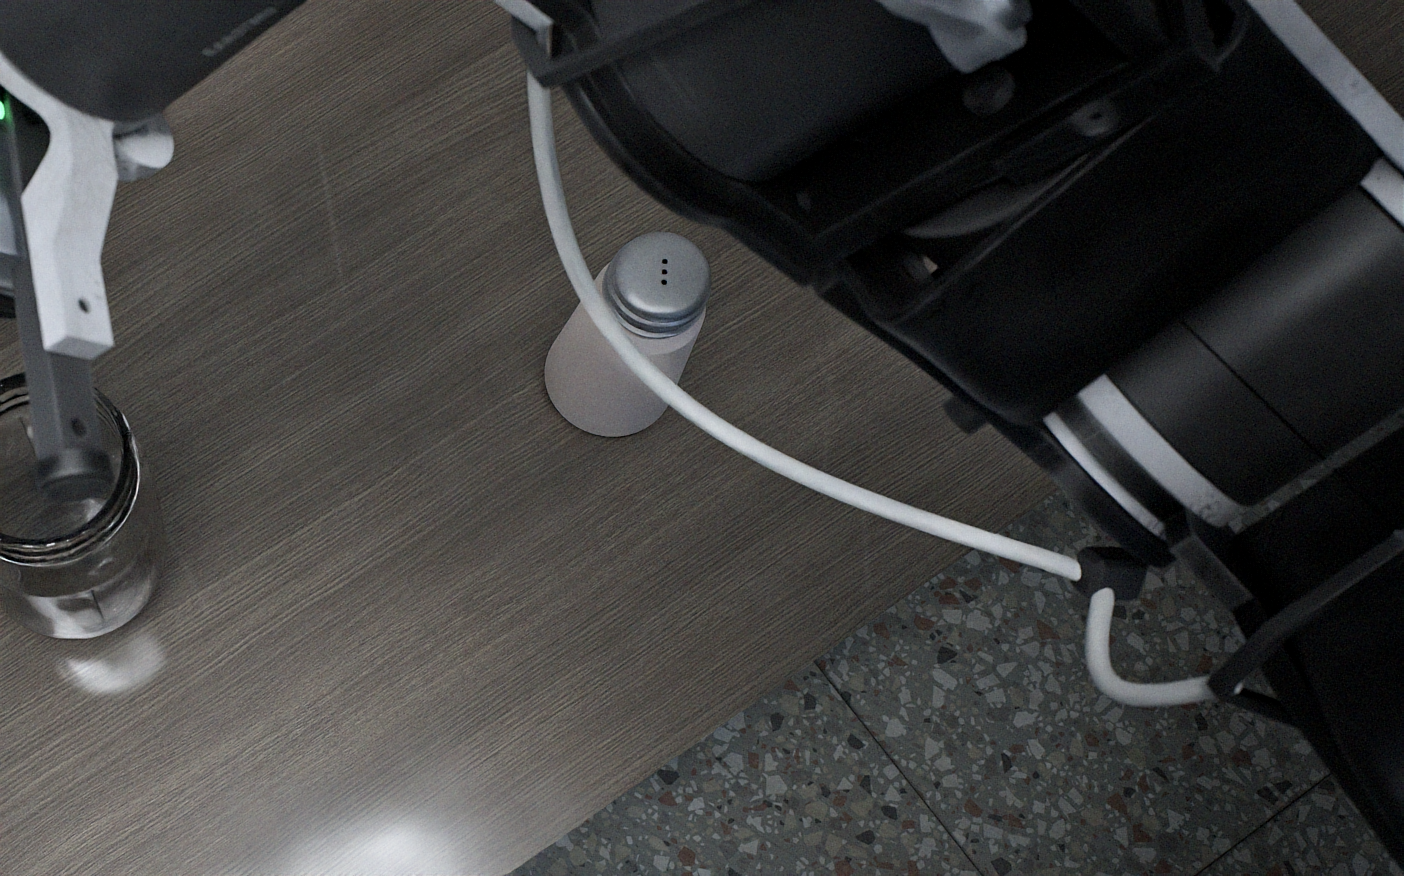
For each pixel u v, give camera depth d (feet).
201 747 2.216
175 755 2.213
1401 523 0.938
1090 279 0.896
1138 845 4.409
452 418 2.345
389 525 2.301
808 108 0.838
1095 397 1.039
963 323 0.913
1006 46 0.731
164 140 0.970
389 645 2.252
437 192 2.449
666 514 2.298
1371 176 0.939
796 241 0.936
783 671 2.231
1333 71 0.885
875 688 4.543
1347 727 0.839
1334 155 0.843
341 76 2.509
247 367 2.373
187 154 2.475
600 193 2.444
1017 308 0.909
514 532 2.295
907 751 4.492
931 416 2.333
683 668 2.235
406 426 2.343
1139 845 4.409
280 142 2.478
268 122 2.488
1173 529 1.021
